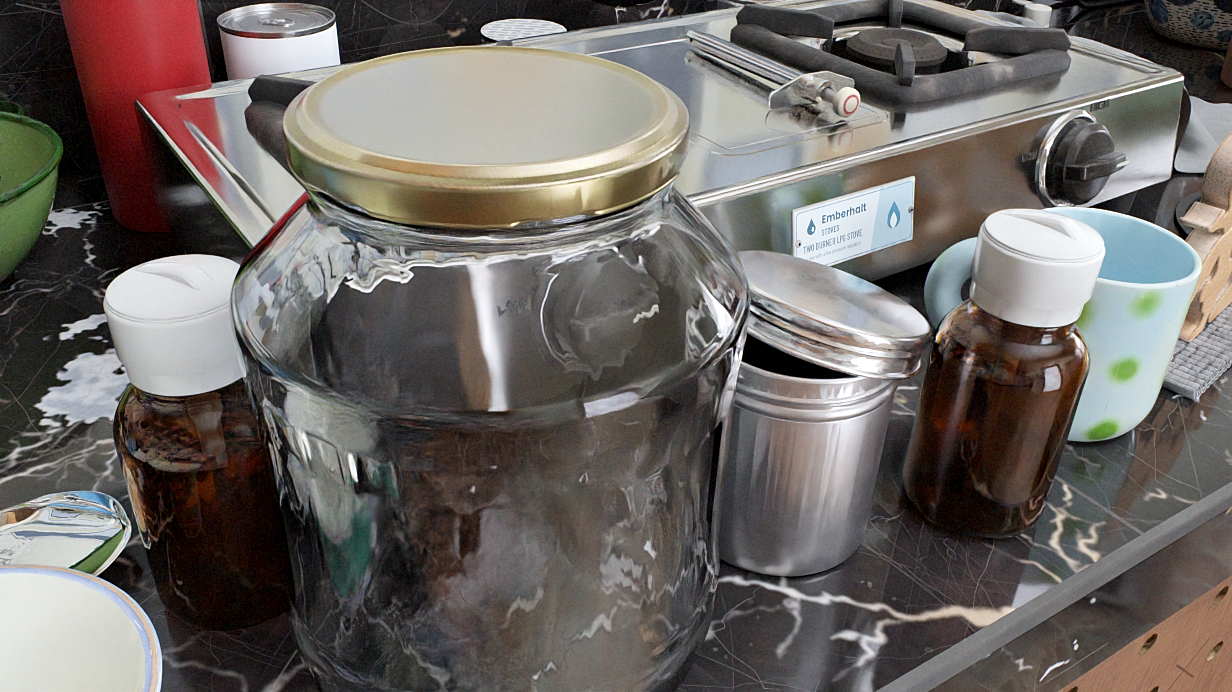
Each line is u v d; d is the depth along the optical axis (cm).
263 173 52.0
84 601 32.8
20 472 47.2
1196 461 50.9
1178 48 115.7
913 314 41.7
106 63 62.2
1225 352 58.6
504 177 24.5
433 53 32.4
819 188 54.5
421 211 24.6
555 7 91.0
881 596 42.4
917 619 41.4
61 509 44.1
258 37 70.0
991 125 61.2
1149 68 72.4
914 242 60.1
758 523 41.7
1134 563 45.4
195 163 52.0
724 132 59.1
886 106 64.1
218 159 52.9
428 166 24.5
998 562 44.3
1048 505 47.7
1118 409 49.9
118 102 63.4
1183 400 55.4
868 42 73.5
